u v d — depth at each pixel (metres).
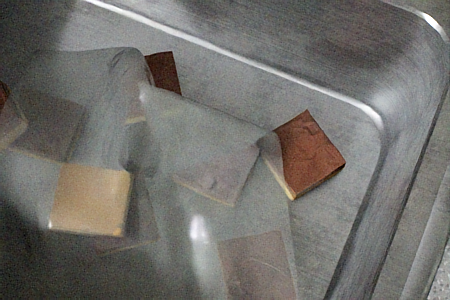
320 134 0.770
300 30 0.743
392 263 0.577
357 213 0.767
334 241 0.758
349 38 0.722
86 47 0.828
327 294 0.739
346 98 0.809
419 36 0.672
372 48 0.721
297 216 0.766
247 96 0.810
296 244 0.757
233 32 0.794
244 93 0.811
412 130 0.695
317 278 0.745
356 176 0.781
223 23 0.787
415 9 0.651
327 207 0.770
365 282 0.601
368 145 0.793
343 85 0.796
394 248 0.580
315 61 0.779
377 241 0.627
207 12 0.781
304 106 0.807
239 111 0.804
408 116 0.736
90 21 0.839
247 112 0.804
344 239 0.759
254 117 0.802
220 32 0.804
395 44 0.700
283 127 0.774
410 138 0.687
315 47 0.757
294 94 0.811
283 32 0.757
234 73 0.819
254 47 0.803
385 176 0.734
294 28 0.744
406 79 0.726
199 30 0.818
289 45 0.773
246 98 0.809
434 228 0.584
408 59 0.705
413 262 0.577
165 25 0.834
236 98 0.809
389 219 0.617
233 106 0.806
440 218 0.587
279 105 0.807
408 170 0.628
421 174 0.601
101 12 0.843
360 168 0.784
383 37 0.699
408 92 0.730
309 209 0.769
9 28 0.836
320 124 0.800
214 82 0.815
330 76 0.792
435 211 0.590
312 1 0.696
